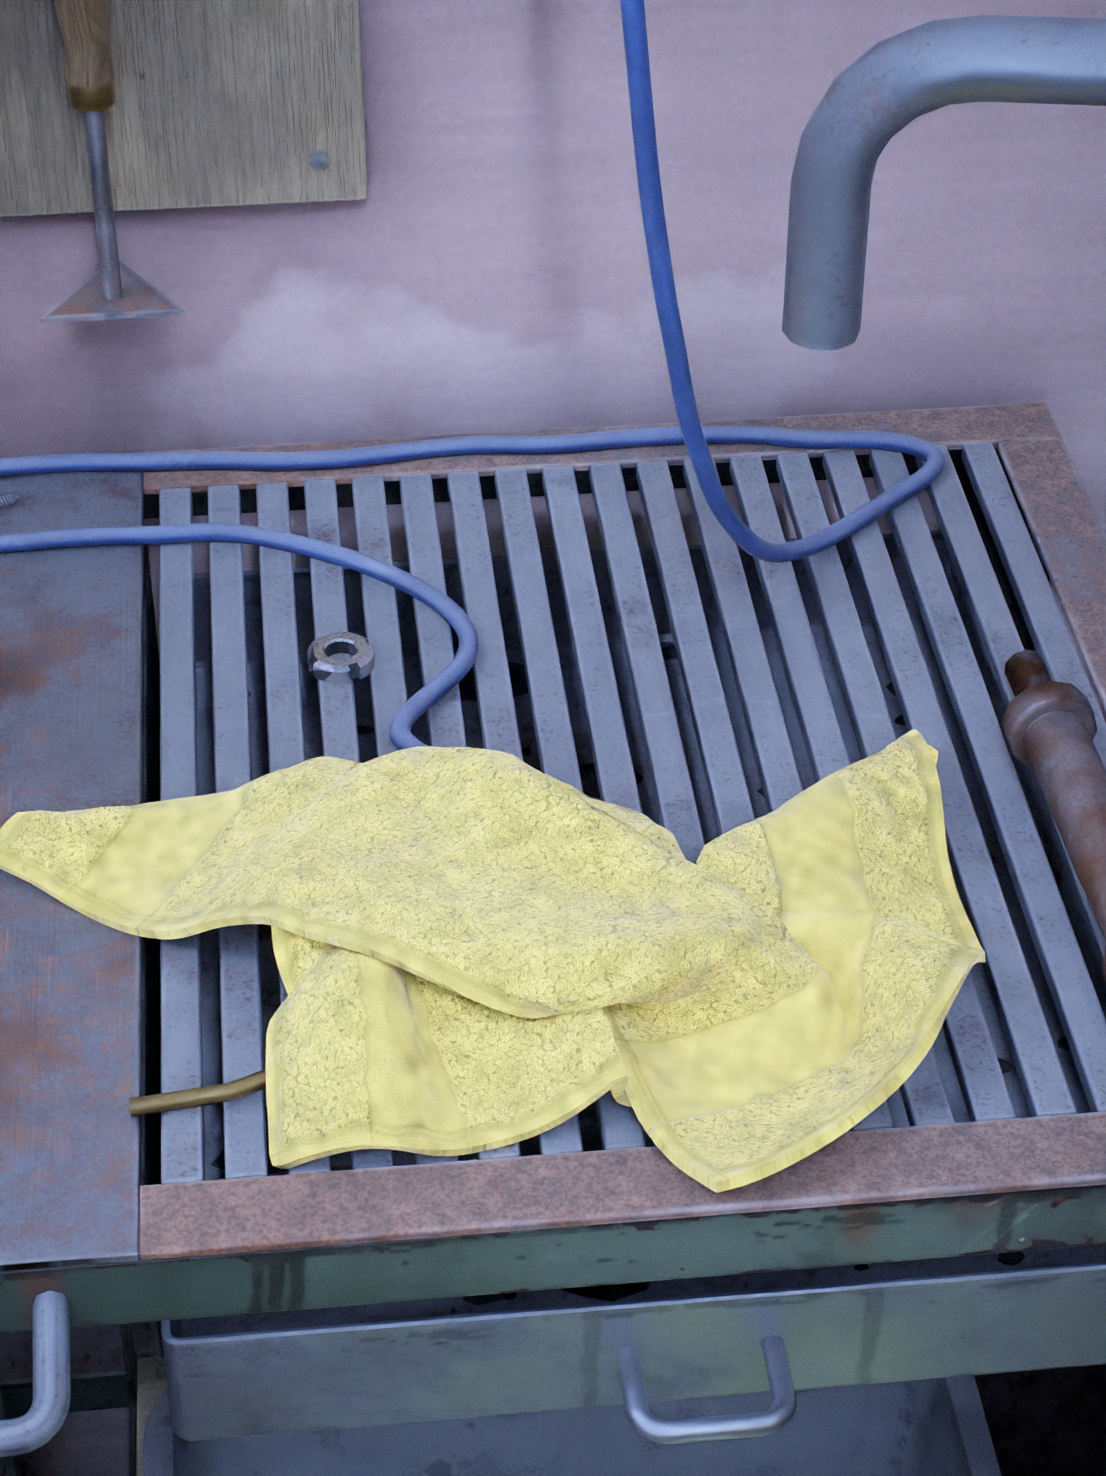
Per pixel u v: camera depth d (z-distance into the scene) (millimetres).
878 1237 974
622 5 964
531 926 992
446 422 1346
